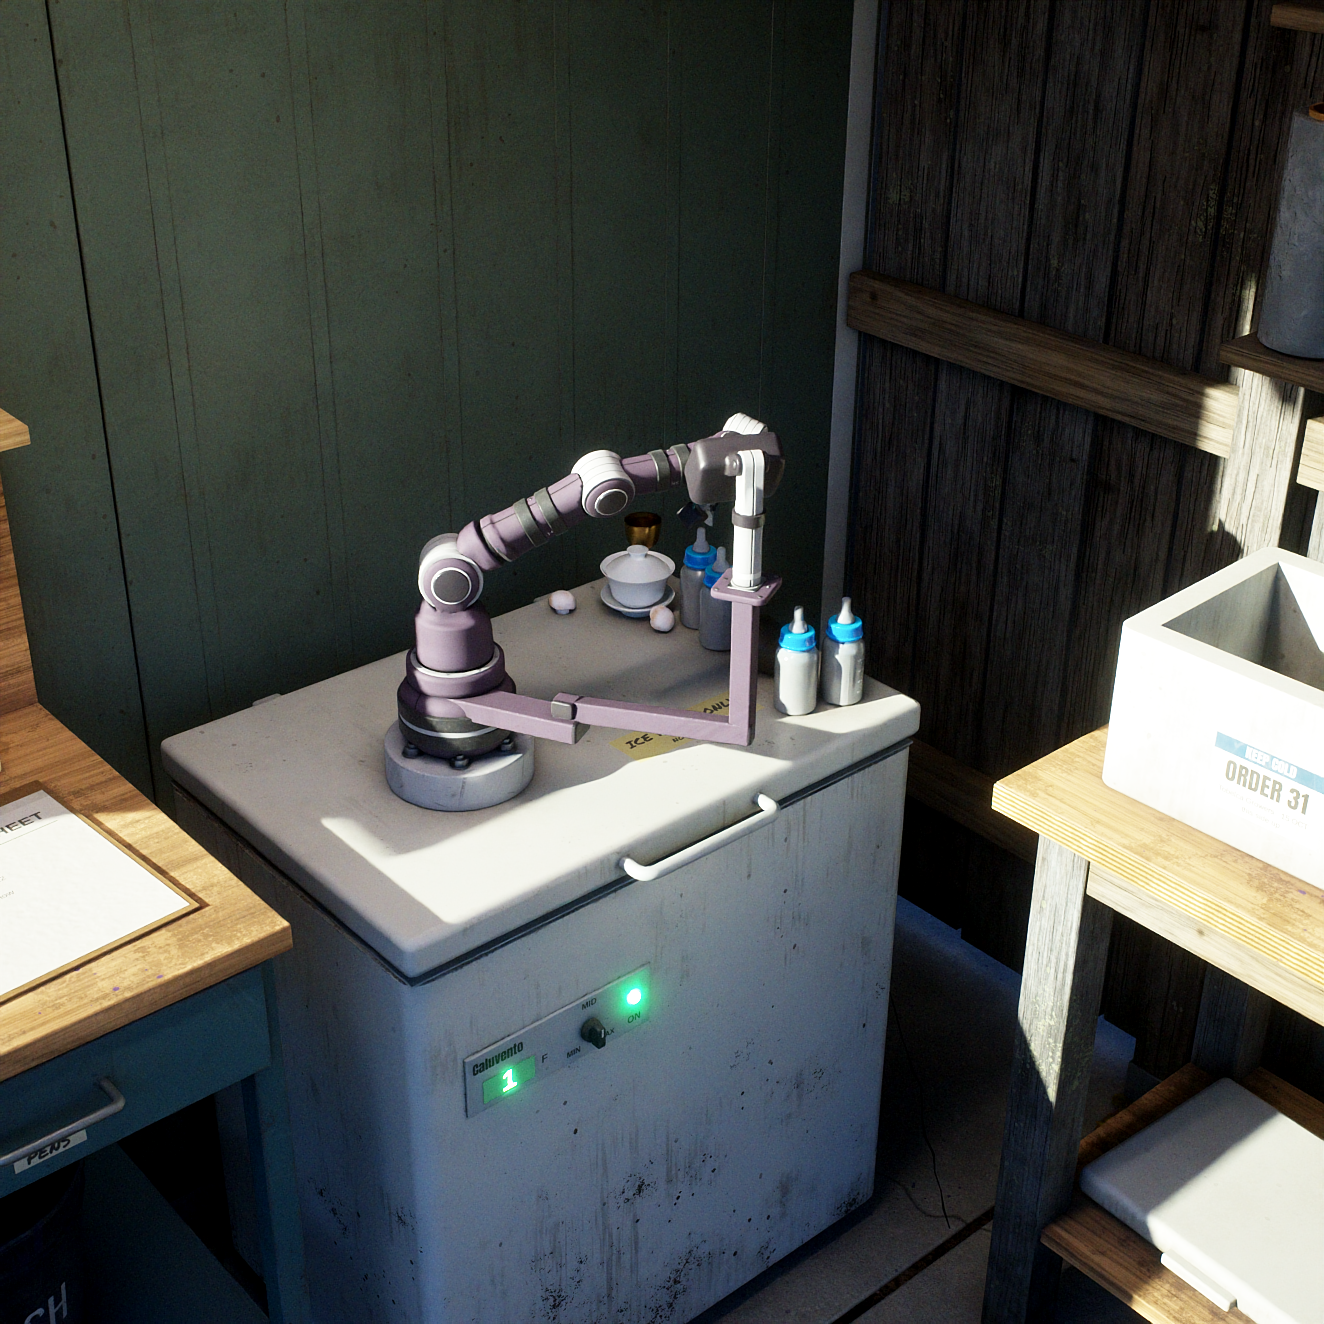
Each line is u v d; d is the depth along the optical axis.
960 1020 3.115
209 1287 2.196
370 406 2.410
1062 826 2.081
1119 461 2.662
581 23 2.409
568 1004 2.111
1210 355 2.494
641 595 2.506
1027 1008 2.292
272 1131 1.946
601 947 2.113
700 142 2.612
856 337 2.969
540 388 2.584
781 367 2.881
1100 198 2.552
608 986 2.141
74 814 2.000
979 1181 2.793
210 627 2.371
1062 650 2.849
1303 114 1.998
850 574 3.169
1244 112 2.350
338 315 2.330
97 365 2.146
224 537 2.338
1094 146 2.534
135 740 2.361
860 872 2.394
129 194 2.095
